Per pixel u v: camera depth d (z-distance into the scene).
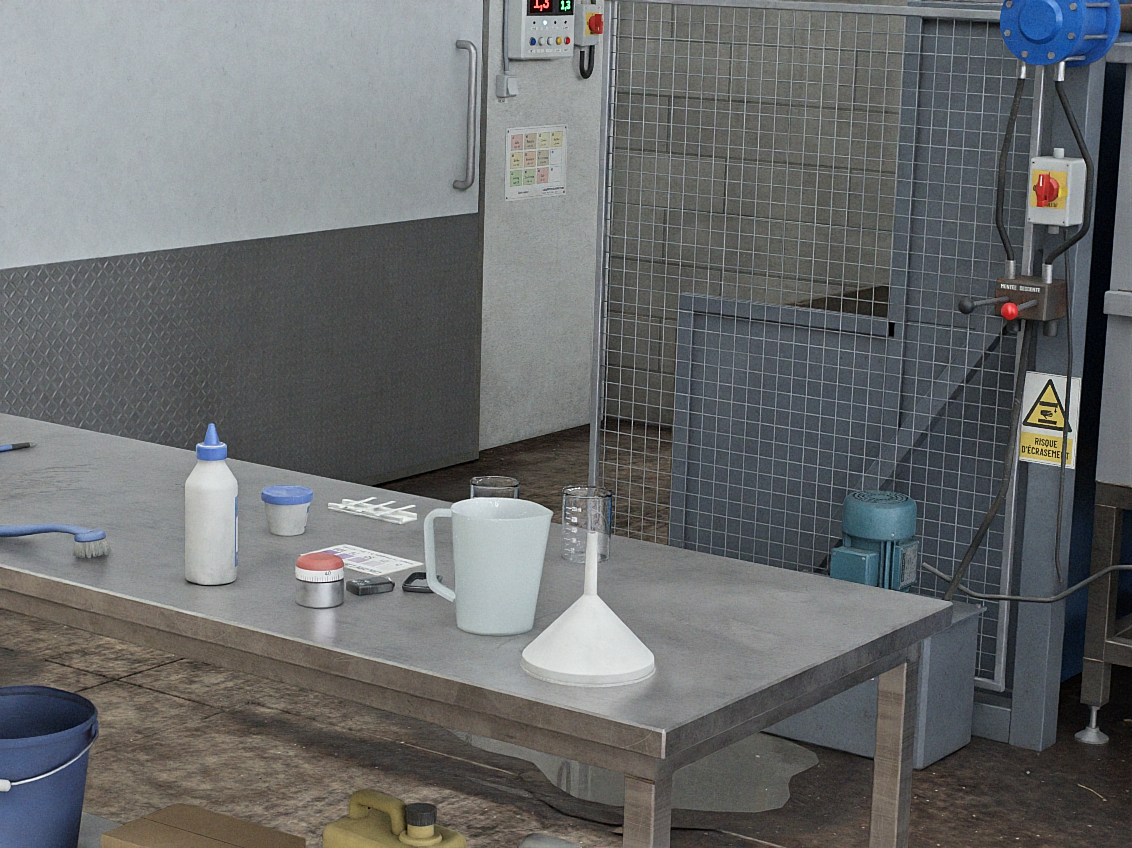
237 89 6.992
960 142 5.479
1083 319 5.273
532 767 5.206
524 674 2.838
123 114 6.640
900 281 5.597
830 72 8.290
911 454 5.488
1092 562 5.413
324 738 5.361
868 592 3.246
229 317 7.093
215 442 3.162
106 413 6.741
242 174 7.058
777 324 5.648
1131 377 5.292
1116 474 5.344
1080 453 5.657
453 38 7.771
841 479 5.784
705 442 5.994
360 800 3.545
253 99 7.052
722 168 8.594
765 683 2.833
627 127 8.803
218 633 3.029
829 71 8.291
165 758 5.191
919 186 5.554
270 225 7.187
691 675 2.854
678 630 3.039
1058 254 5.114
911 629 3.119
